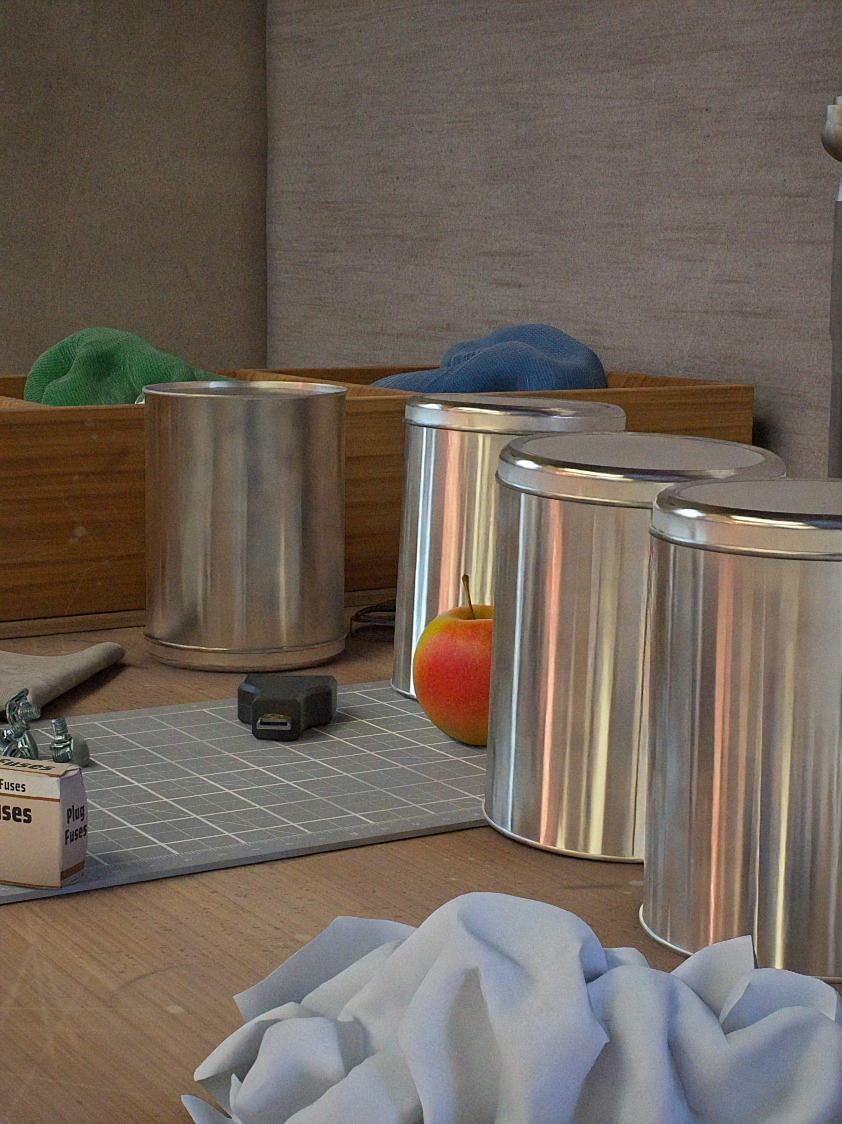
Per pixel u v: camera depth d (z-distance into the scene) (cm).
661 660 61.9
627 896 67.2
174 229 188.0
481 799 77.4
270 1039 47.0
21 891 65.9
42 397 123.3
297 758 83.2
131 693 96.0
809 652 58.3
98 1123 49.6
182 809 75.6
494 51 159.2
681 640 60.7
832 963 59.5
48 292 182.6
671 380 137.7
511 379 132.3
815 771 58.7
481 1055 46.4
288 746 85.1
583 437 76.1
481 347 138.3
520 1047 44.7
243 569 99.6
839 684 58.3
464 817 75.0
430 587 92.4
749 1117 46.8
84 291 184.4
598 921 64.7
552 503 69.7
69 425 108.6
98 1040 54.7
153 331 188.4
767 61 133.1
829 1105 46.1
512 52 157.1
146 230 186.6
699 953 52.0
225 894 66.9
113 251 185.3
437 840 73.2
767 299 134.8
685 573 60.4
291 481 99.7
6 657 101.8
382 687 96.5
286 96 187.8
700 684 60.2
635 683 69.5
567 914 47.9
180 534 100.2
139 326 187.6
